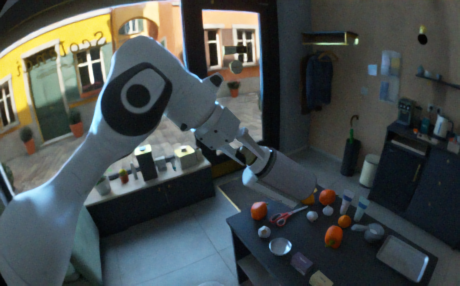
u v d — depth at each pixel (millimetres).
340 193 2084
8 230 77
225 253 1527
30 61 987
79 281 876
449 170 1001
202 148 2276
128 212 1706
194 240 1665
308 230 777
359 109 2185
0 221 76
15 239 79
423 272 403
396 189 1542
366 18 1671
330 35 2173
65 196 199
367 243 648
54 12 932
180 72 292
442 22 891
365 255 599
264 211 847
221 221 1880
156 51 265
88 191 244
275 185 430
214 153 2405
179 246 1597
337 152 2671
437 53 1104
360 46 1890
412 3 1103
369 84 1962
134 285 1182
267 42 2262
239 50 2115
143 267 1359
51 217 140
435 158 1127
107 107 201
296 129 2864
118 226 1684
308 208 900
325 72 2265
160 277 1287
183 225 1839
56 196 181
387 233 663
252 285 1151
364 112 2133
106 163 283
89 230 1252
